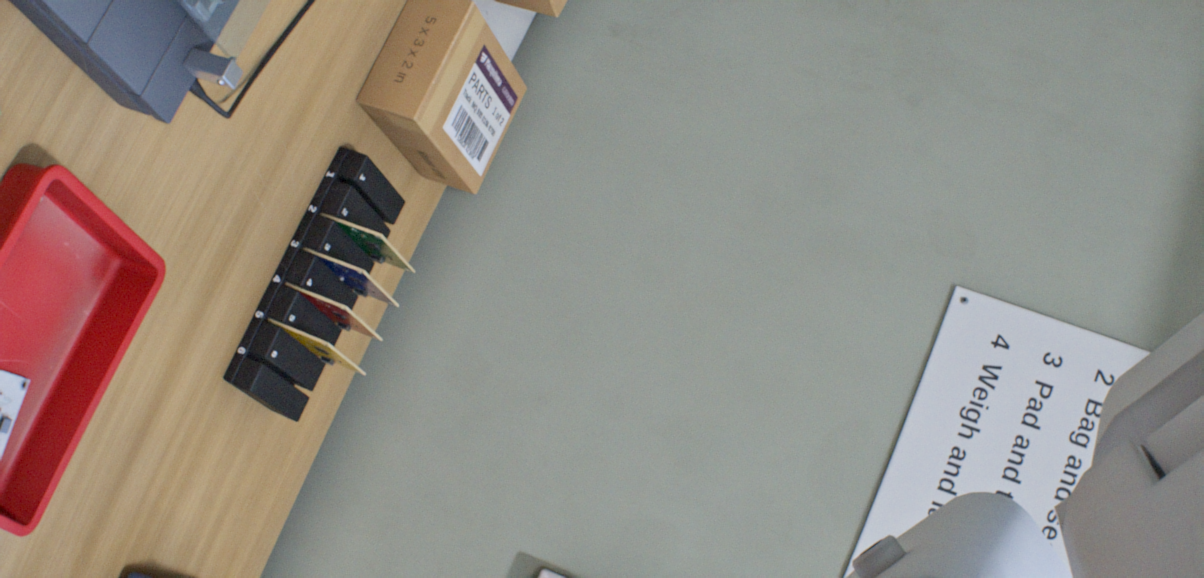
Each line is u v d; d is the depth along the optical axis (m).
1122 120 0.904
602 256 0.948
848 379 0.883
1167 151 0.890
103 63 0.553
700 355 0.909
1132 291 0.862
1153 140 0.895
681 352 0.913
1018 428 0.845
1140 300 0.859
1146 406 0.054
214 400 0.784
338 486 0.930
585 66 1.005
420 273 0.973
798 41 0.976
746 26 0.989
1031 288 0.878
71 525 0.688
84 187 0.578
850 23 0.973
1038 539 0.078
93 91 0.604
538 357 0.932
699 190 0.951
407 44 0.825
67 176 0.565
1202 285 0.853
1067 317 0.866
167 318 0.716
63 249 0.615
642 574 0.866
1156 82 0.909
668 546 0.869
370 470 0.929
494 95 0.893
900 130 0.936
